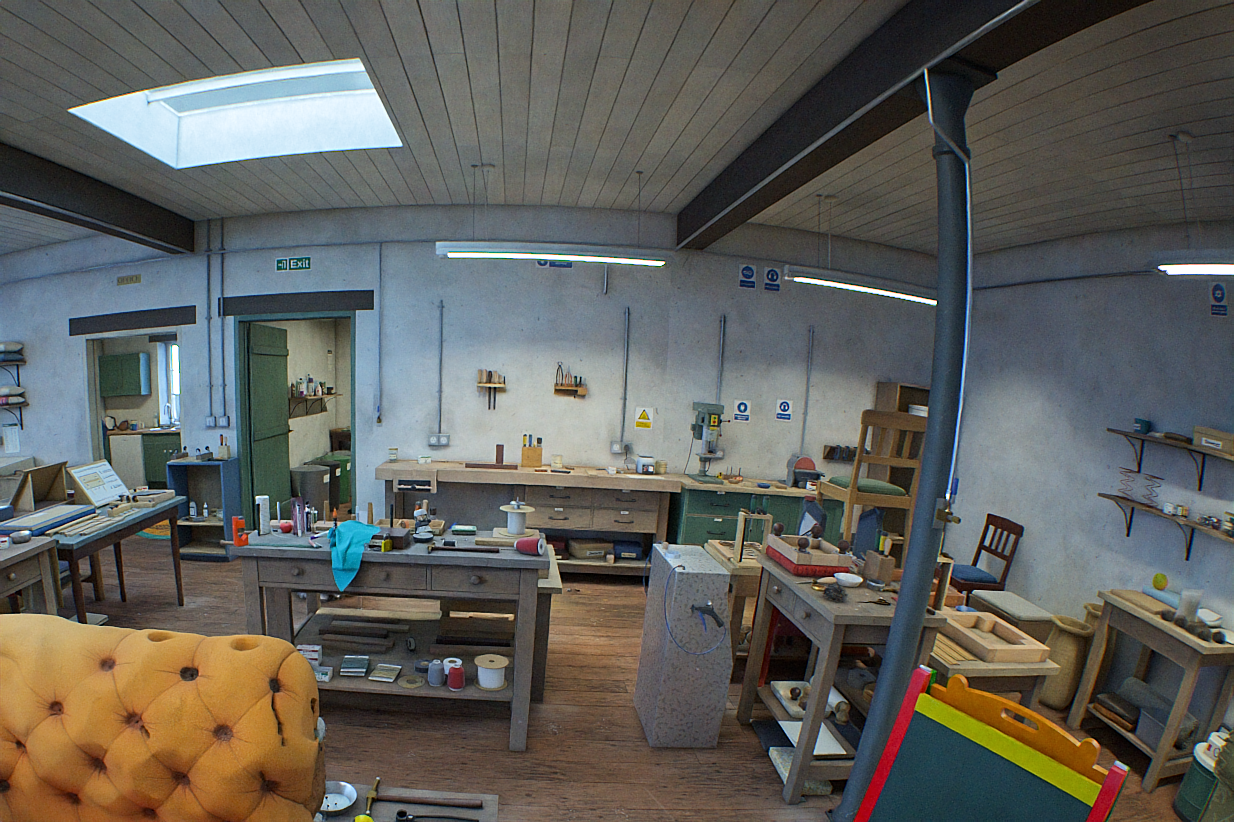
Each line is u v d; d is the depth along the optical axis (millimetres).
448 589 2585
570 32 2010
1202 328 1836
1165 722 2022
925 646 2058
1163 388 2251
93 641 1001
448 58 2292
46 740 932
